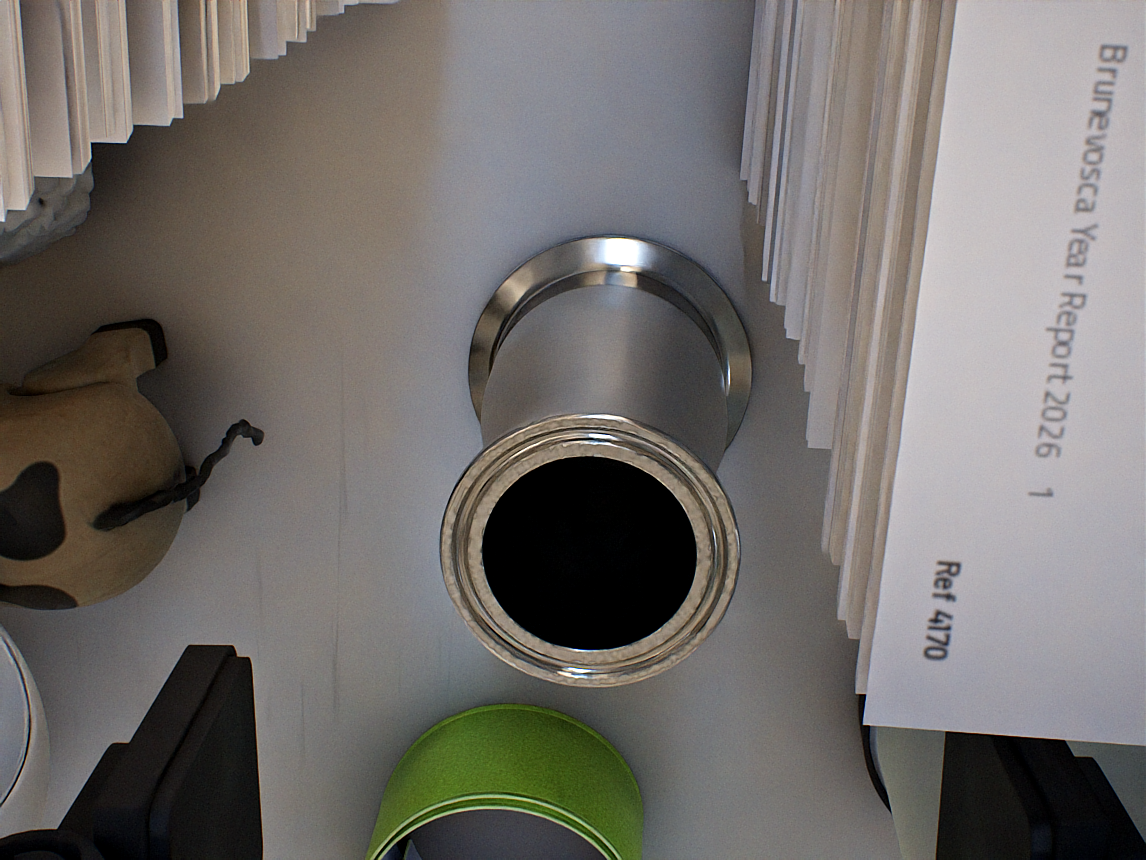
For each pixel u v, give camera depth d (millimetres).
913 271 118
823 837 395
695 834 398
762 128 307
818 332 183
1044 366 115
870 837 395
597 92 338
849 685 381
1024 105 109
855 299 147
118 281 359
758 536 370
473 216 349
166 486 317
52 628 390
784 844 397
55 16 115
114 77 133
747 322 353
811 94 213
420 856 405
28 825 273
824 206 194
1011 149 110
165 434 322
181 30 153
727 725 387
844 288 178
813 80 213
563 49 336
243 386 366
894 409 122
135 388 334
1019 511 118
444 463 369
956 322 114
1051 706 124
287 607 384
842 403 151
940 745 323
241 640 388
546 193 346
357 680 389
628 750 391
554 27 334
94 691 395
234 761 180
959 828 180
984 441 117
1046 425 116
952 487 118
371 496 373
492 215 349
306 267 355
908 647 123
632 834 371
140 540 313
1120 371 114
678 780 393
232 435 340
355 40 338
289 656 388
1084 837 148
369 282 355
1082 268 112
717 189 343
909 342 120
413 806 359
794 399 358
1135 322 113
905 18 135
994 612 121
